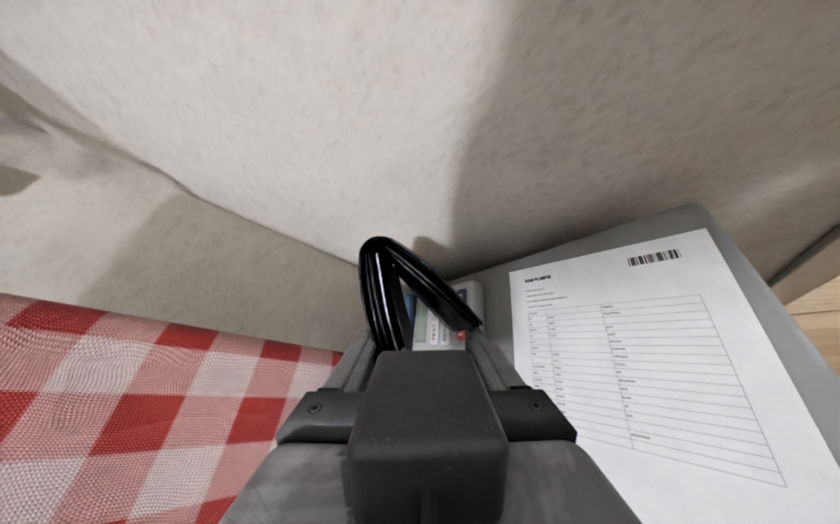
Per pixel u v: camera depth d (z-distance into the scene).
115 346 0.102
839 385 0.105
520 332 0.245
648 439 0.146
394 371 0.057
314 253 0.374
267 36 0.130
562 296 0.226
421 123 0.176
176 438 0.109
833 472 0.098
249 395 0.133
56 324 0.093
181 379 0.115
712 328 0.144
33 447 0.081
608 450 0.159
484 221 0.283
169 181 0.248
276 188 0.251
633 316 0.178
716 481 0.120
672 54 0.124
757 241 0.275
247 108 0.170
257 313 0.287
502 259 0.369
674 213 0.182
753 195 0.210
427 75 0.145
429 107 0.164
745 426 0.120
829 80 0.126
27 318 0.088
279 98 0.163
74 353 0.093
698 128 0.160
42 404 0.085
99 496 0.089
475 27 0.122
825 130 0.152
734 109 0.146
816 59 0.119
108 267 0.204
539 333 0.229
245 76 0.150
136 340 0.108
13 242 0.169
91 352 0.097
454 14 0.118
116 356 0.101
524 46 0.128
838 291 0.484
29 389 0.084
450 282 0.361
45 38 0.133
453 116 0.169
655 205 0.234
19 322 0.086
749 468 0.114
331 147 0.200
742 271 0.143
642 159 0.187
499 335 0.264
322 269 0.376
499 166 0.207
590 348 0.192
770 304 0.130
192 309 0.241
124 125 0.187
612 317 0.188
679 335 0.154
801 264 0.300
